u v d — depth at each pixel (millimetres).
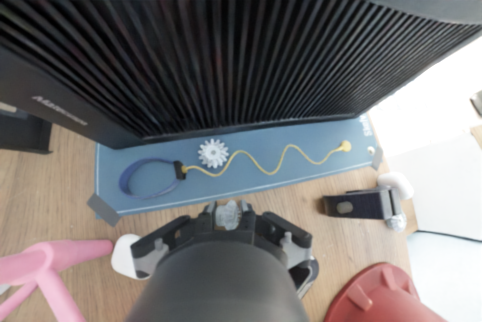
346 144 244
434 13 78
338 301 182
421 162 626
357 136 262
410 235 661
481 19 90
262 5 70
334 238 213
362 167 248
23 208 157
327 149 245
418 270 421
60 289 90
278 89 145
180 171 184
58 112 99
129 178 189
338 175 239
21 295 95
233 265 51
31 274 90
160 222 184
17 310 136
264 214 148
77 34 59
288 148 234
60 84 80
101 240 155
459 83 1991
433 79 1831
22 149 151
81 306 143
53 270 95
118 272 160
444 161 526
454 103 1798
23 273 85
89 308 144
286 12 75
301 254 102
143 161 189
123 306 151
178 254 60
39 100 84
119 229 173
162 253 98
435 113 1619
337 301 183
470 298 308
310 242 104
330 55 111
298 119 225
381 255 217
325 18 80
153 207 186
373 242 221
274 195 216
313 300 187
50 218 160
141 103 125
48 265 93
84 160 185
